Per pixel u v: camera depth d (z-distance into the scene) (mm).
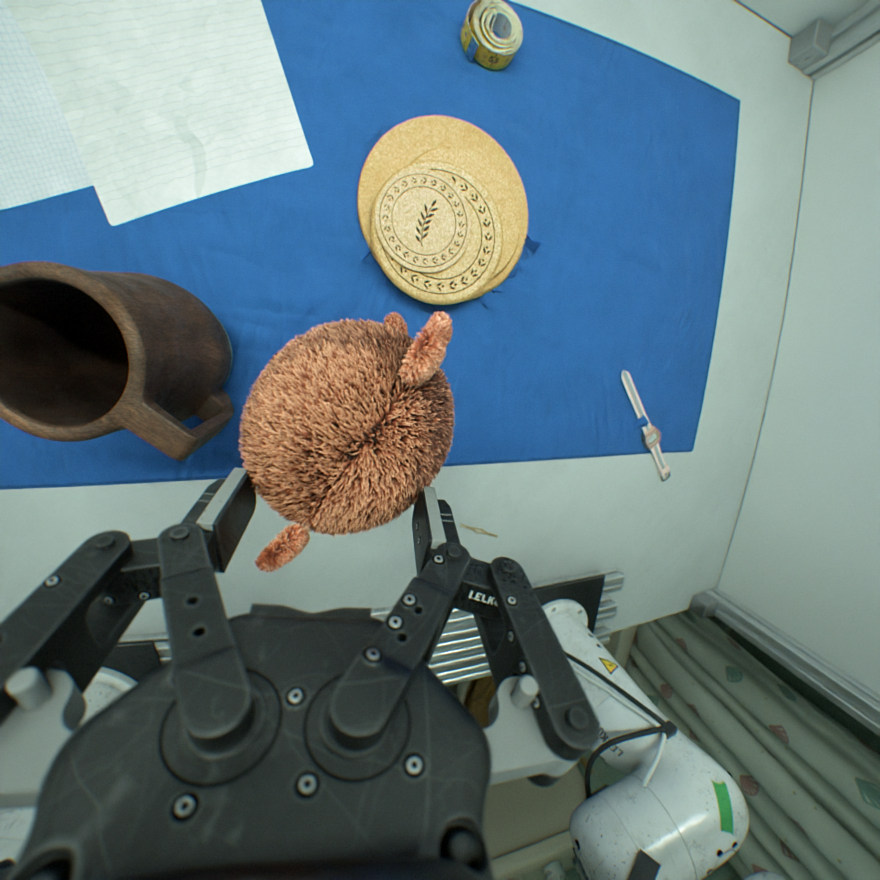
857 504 471
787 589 571
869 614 449
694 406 551
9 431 299
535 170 386
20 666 54
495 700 83
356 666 68
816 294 512
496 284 399
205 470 369
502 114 359
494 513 491
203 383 271
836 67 435
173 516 371
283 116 303
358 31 300
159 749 52
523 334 434
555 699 77
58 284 177
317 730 62
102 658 77
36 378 200
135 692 58
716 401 565
